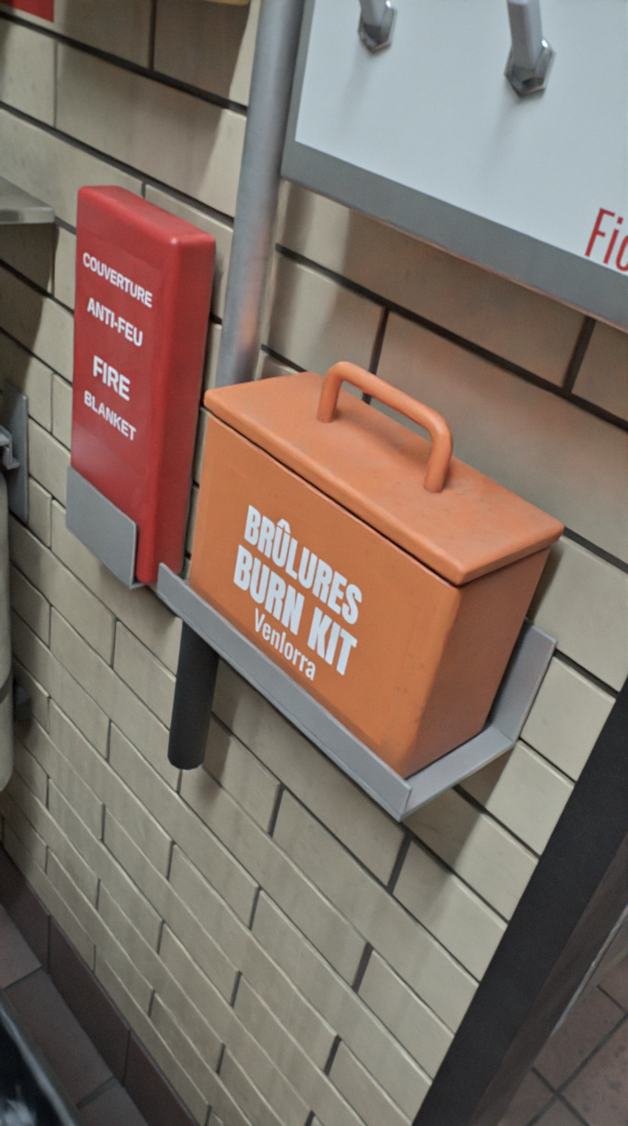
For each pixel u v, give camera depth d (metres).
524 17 0.316
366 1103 0.772
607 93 0.318
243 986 0.880
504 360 0.470
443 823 0.601
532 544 0.435
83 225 0.633
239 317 0.529
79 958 1.218
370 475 0.454
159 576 0.578
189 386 0.635
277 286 0.574
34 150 0.741
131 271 0.606
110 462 0.697
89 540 0.745
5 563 0.905
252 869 0.804
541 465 0.469
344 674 0.481
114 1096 1.225
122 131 0.647
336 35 0.397
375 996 0.717
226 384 0.553
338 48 0.398
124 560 0.711
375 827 0.655
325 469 0.452
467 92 0.358
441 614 0.420
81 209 0.630
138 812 0.948
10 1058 0.878
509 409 0.473
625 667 0.463
